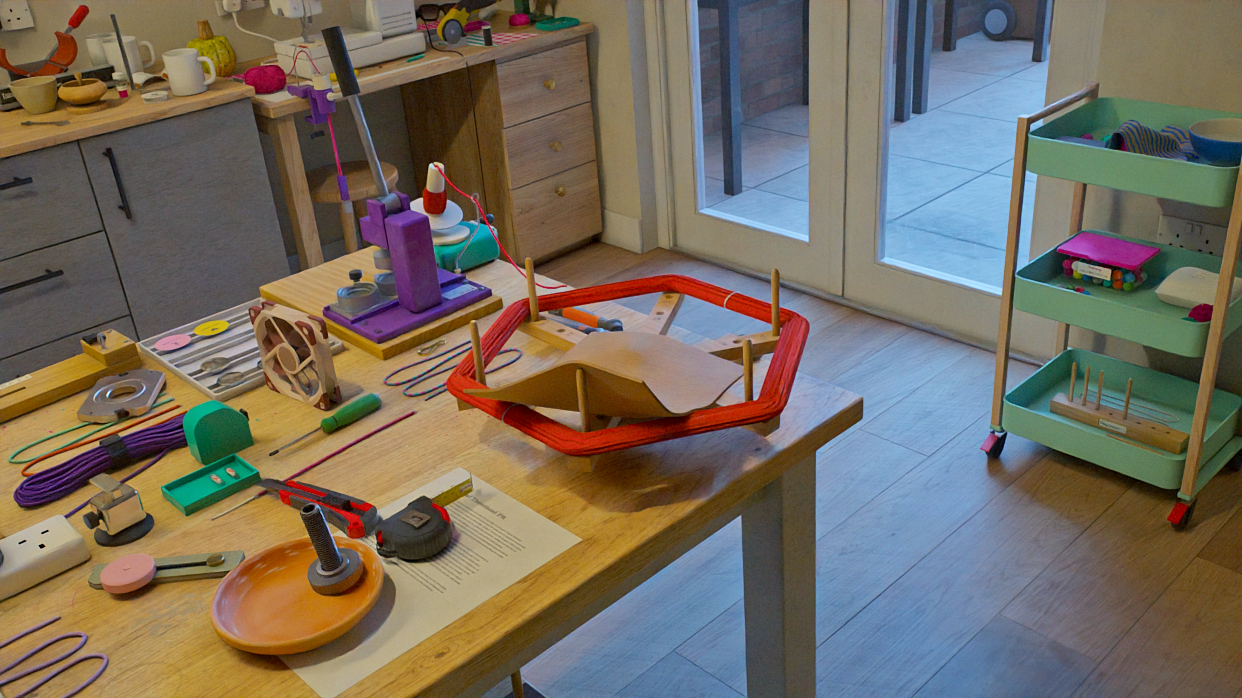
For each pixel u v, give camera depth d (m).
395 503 1.242
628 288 1.497
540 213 3.620
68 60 2.854
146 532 1.225
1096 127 2.417
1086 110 2.367
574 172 3.672
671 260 3.703
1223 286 2.056
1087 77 2.560
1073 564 2.224
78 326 2.689
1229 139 2.182
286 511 1.245
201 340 1.642
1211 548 2.240
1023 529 2.330
